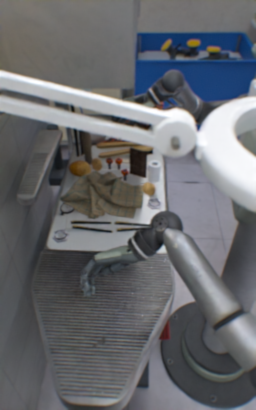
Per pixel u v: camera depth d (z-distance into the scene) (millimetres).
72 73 375
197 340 1659
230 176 269
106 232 1098
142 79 2529
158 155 1405
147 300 918
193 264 659
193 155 3023
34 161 1163
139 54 2900
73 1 327
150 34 2861
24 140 1323
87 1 326
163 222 710
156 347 1781
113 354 820
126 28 340
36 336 1562
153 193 1205
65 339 846
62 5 330
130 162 1275
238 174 266
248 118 344
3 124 1116
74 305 919
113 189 1213
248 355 572
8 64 373
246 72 2443
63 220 1145
